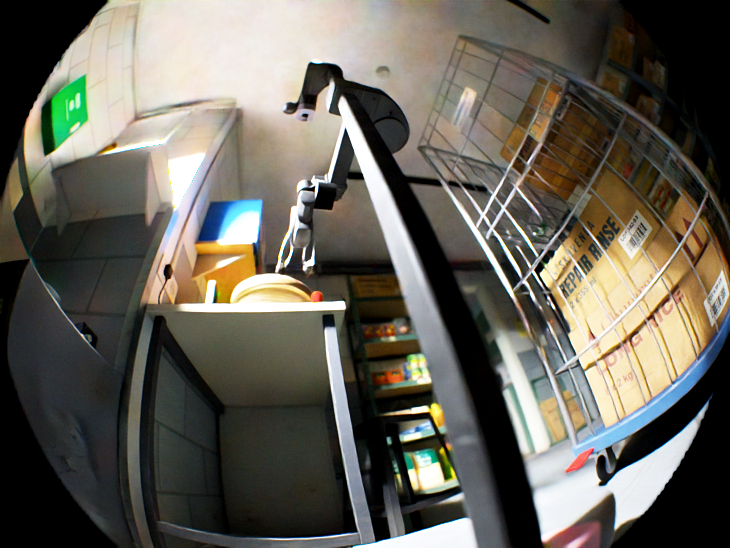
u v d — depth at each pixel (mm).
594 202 574
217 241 1168
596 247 585
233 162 1906
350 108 509
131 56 1085
